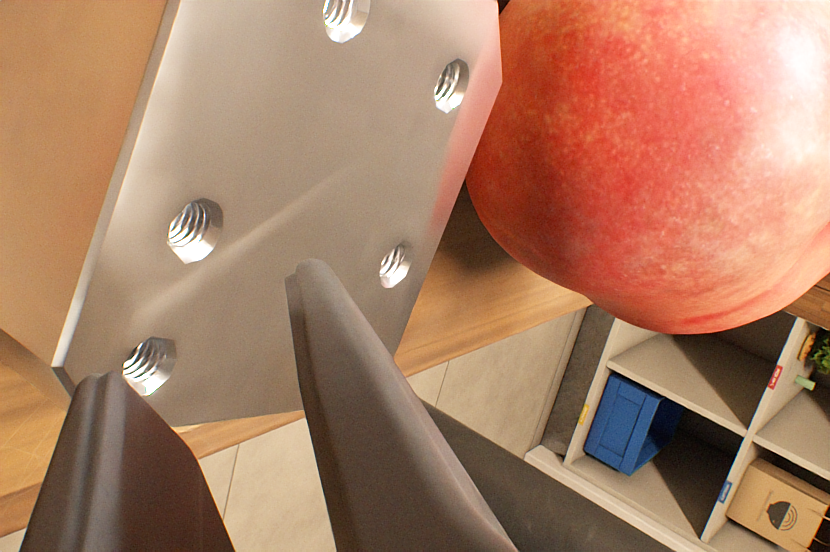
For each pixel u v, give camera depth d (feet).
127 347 0.304
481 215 0.653
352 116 0.347
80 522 0.191
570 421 8.452
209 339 0.335
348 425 0.173
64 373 0.289
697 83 0.529
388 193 0.386
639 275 0.581
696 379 8.069
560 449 8.560
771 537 7.658
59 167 0.287
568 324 8.008
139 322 0.304
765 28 0.533
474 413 7.198
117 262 0.286
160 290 0.306
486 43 0.398
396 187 0.389
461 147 0.417
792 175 0.543
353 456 0.167
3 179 0.301
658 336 8.809
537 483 1.747
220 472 4.882
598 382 8.059
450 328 0.815
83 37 0.283
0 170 0.302
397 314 0.433
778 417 7.753
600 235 0.568
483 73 0.406
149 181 0.283
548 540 1.680
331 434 0.174
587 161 0.556
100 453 0.207
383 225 0.393
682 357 8.465
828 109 0.541
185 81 0.278
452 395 6.748
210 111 0.291
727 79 0.527
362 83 0.344
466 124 0.412
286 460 5.342
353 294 0.397
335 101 0.336
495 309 0.871
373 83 0.349
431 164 0.403
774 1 0.542
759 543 7.921
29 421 0.482
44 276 0.289
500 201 0.611
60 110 0.287
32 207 0.293
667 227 0.553
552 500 1.715
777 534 7.627
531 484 1.744
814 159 0.544
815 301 6.895
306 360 0.196
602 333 8.128
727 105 0.528
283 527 5.626
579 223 0.571
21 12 0.299
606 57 0.545
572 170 0.562
